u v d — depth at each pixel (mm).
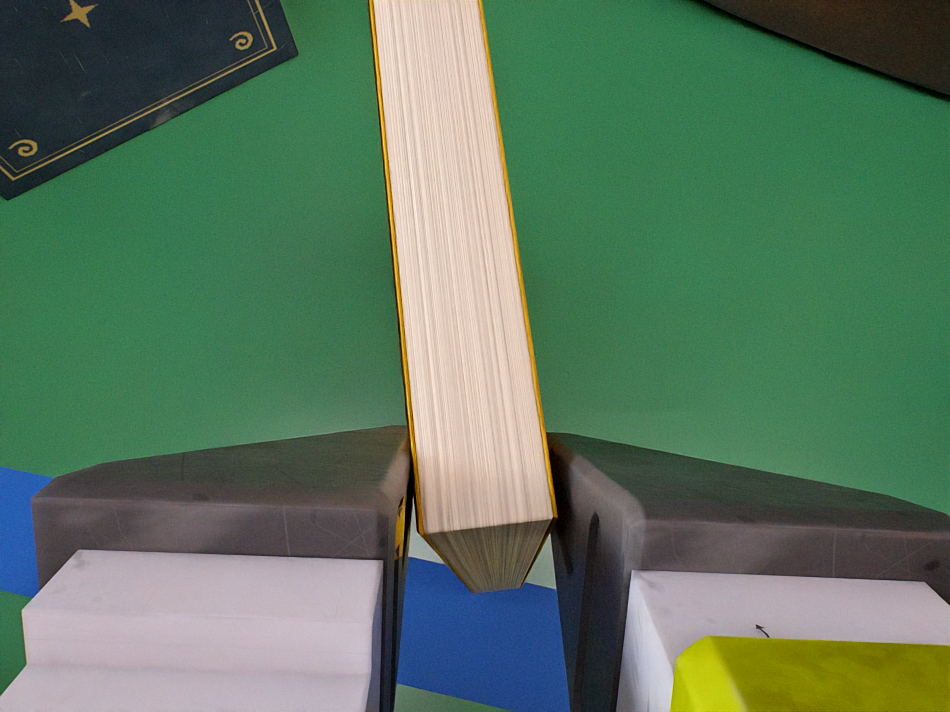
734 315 284
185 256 297
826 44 307
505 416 94
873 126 306
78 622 53
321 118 314
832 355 278
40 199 307
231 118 316
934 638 55
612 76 316
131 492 61
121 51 278
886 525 62
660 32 322
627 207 298
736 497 68
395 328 286
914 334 280
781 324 282
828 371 276
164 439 276
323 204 303
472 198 104
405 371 97
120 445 276
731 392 275
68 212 305
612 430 272
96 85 284
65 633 53
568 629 88
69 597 54
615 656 65
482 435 94
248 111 316
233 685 52
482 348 97
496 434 94
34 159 297
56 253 299
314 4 332
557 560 99
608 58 319
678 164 303
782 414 272
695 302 286
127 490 61
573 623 85
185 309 291
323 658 54
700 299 286
